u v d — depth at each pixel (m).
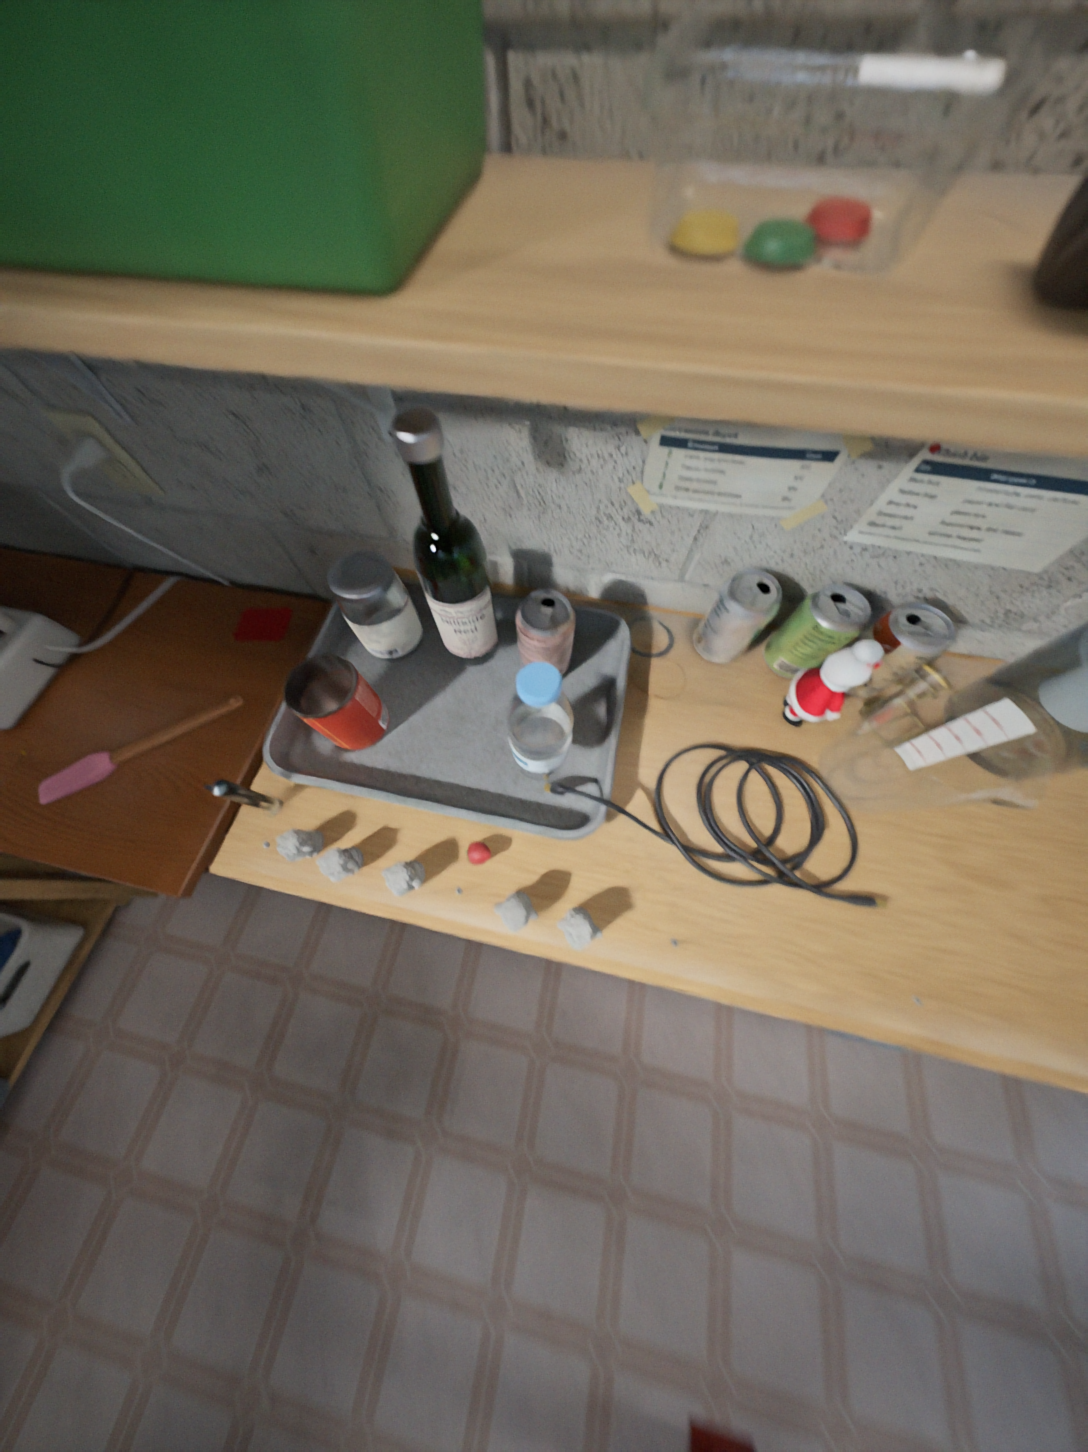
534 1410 0.826
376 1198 0.959
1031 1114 0.995
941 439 0.161
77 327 0.194
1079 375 0.149
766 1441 0.804
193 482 0.588
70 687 0.701
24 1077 1.068
